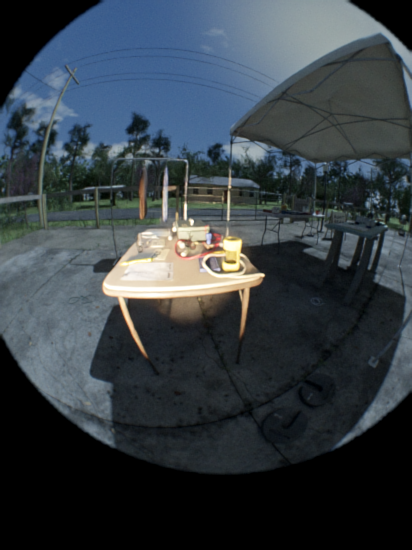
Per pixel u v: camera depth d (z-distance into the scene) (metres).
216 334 0.841
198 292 0.379
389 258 1.713
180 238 0.769
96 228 3.369
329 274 1.629
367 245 0.931
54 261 1.103
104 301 0.901
